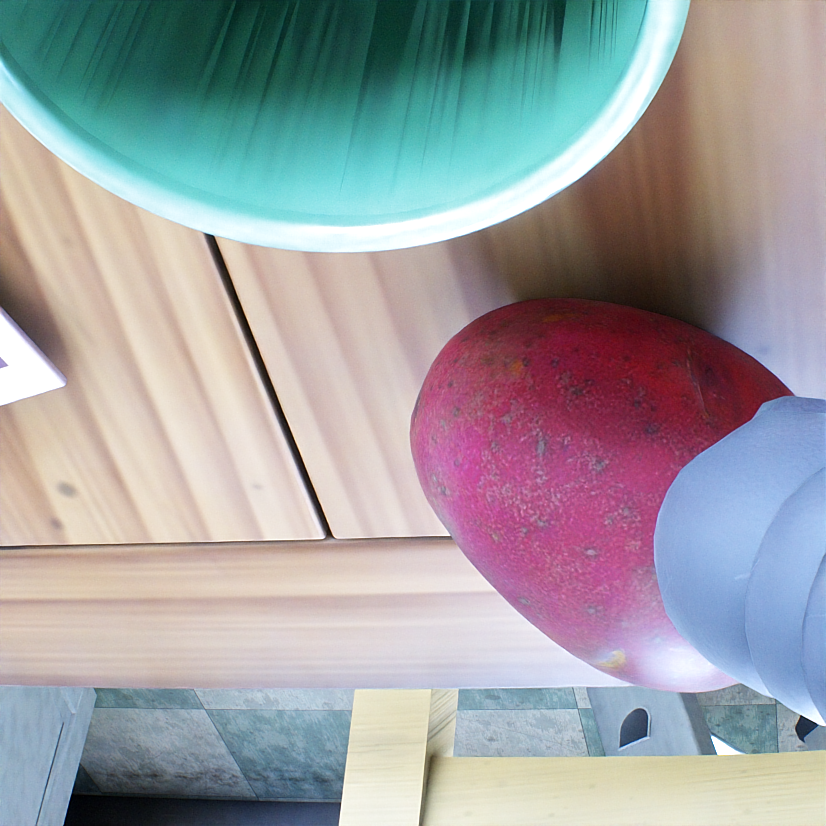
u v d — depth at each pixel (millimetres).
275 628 429
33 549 417
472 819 641
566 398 282
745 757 636
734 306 321
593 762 648
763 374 299
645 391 281
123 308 341
